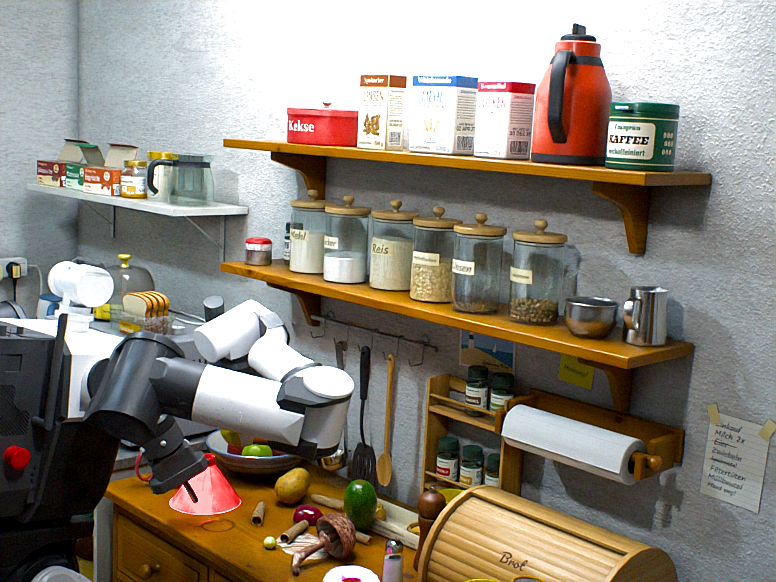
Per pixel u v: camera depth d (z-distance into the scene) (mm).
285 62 2418
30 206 3118
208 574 2004
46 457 1544
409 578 1863
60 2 3084
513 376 1953
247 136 2550
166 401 1492
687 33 1663
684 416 1723
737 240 1629
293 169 2428
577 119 1653
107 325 2522
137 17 2880
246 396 1492
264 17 2463
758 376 1621
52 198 3164
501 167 1707
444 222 1910
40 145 3110
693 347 1700
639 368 1779
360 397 2212
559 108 1615
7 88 3012
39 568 1629
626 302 1622
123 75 2961
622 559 1597
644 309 1639
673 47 1683
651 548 1640
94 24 3059
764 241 1596
